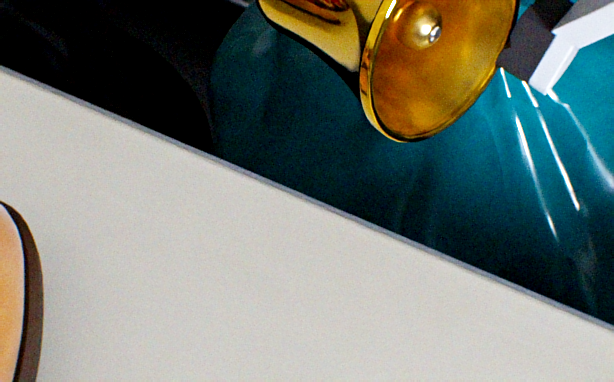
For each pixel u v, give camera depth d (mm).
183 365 450
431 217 737
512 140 714
